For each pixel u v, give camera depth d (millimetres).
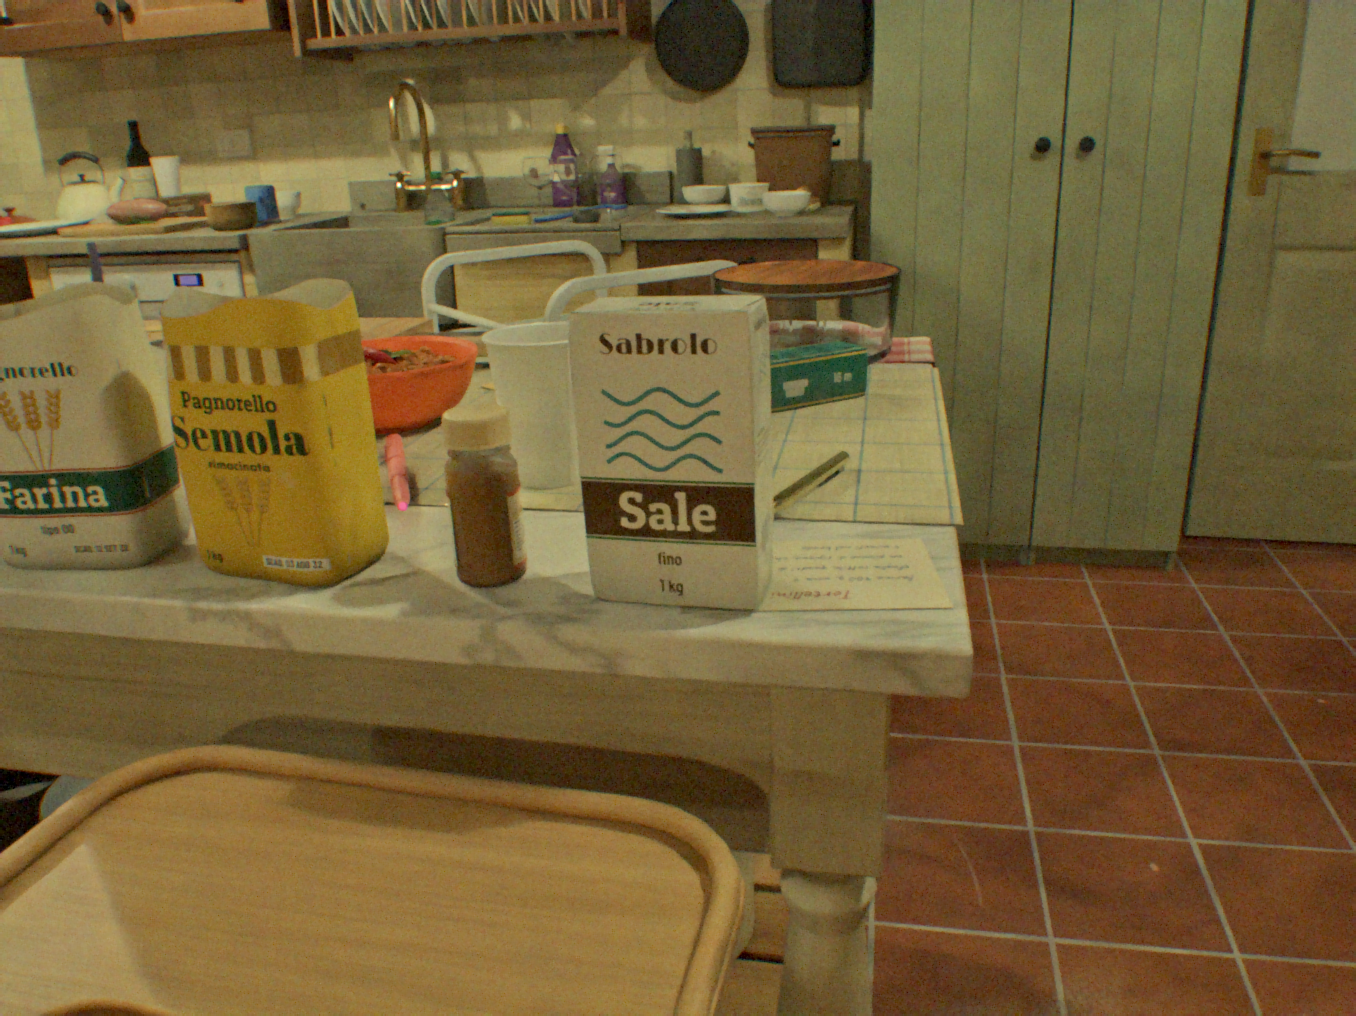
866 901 683
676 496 554
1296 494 2722
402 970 455
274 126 3112
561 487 773
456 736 688
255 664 700
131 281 2705
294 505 601
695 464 545
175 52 3088
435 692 679
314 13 2770
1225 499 2769
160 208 2829
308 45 2728
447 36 2653
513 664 578
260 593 616
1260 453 2717
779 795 646
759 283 1095
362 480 627
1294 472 2704
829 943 693
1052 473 2585
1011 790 1803
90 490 635
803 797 643
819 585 599
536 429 750
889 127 2377
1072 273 2411
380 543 650
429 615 581
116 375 619
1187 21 2182
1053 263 2430
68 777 1383
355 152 3092
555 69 2898
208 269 2665
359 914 490
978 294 2469
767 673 549
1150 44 2212
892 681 536
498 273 2526
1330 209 2470
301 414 580
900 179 2412
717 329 517
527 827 549
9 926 484
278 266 2604
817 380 959
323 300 625
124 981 451
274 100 3083
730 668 552
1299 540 2761
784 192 2494
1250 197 2502
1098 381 2485
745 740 646
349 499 615
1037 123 2313
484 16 2725
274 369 570
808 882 683
